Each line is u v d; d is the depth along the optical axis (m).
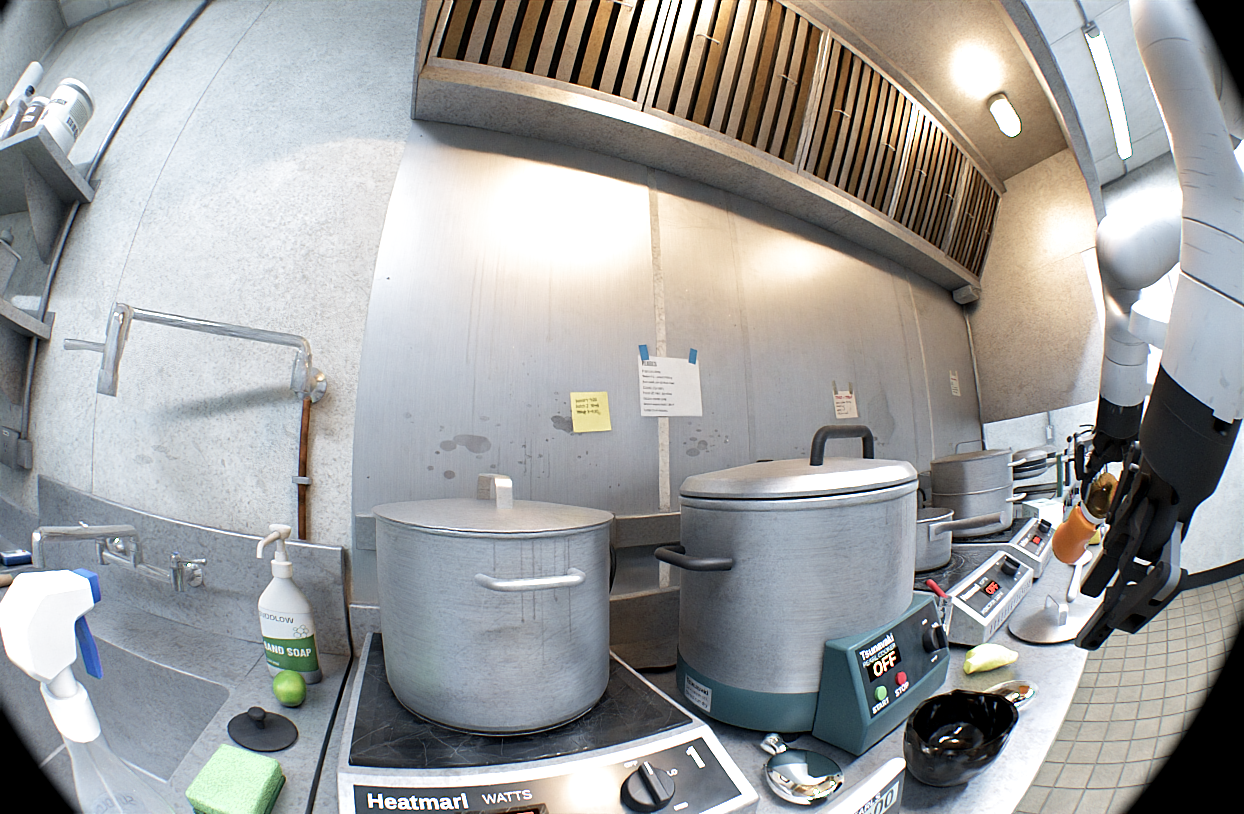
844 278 1.258
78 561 0.309
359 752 0.209
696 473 0.887
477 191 0.840
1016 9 0.332
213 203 0.608
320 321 0.670
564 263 0.879
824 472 0.421
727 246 1.069
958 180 1.294
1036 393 1.296
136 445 0.464
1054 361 1.211
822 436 0.472
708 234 1.053
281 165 0.683
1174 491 0.058
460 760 0.232
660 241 0.987
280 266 0.655
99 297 0.457
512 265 0.834
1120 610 0.069
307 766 0.234
